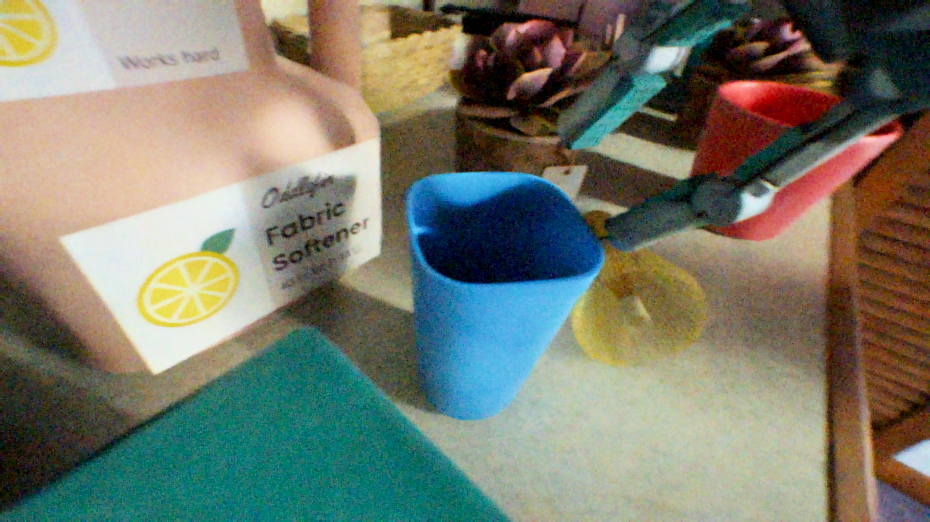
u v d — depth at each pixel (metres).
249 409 0.067
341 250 0.227
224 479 0.059
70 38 0.111
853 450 0.198
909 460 1.069
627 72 0.118
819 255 0.320
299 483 0.059
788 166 0.092
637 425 0.195
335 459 0.062
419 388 0.199
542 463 0.178
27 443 0.166
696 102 0.427
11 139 0.116
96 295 0.154
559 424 0.192
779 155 0.092
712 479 0.180
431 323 0.139
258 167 0.167
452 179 0.163
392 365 0.207
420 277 0.126
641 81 0.119
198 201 0.155
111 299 0.150
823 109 0.320
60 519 0.054
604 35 0.457
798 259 0.313
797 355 0.239
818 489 0.182
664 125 0.502
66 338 0.171
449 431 0.184
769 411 0.209
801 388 0.222
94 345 0.170
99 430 0.171
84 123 0.122
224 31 0.134
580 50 0.264
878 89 0.076
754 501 0.175
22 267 0.142
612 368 0.219
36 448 0.165
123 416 0.176
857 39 0.072
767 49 0.392
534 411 0.196
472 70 0.269
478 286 0.116
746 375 0.225
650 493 0.173
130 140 0.131
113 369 0.182
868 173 0.670
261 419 0.066
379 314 0.232
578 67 0.289
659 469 0.181
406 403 0.193
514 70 0.256
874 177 0.669
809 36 0.077
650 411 0.202
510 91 0.257
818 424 0.207
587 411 0.198
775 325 0.256
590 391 0.207
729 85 0.317
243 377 0.071
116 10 0.114
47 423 0.172
